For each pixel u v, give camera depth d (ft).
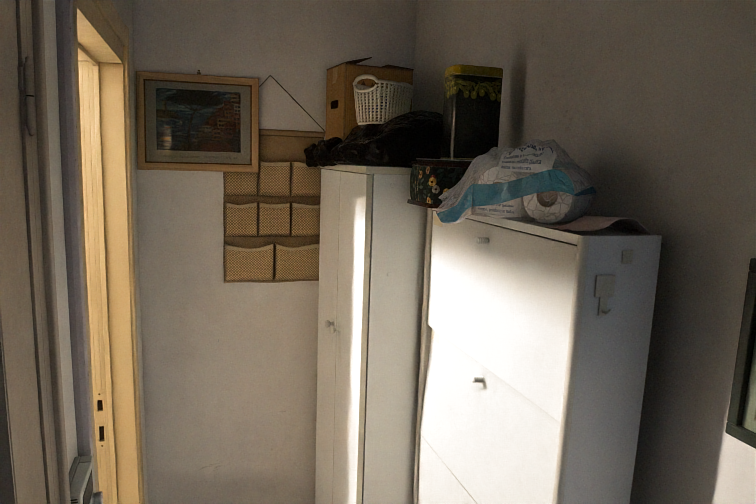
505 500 4.012
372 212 5.176
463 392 4.711
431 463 5.275
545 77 4.639
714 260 3.130
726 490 3.061
